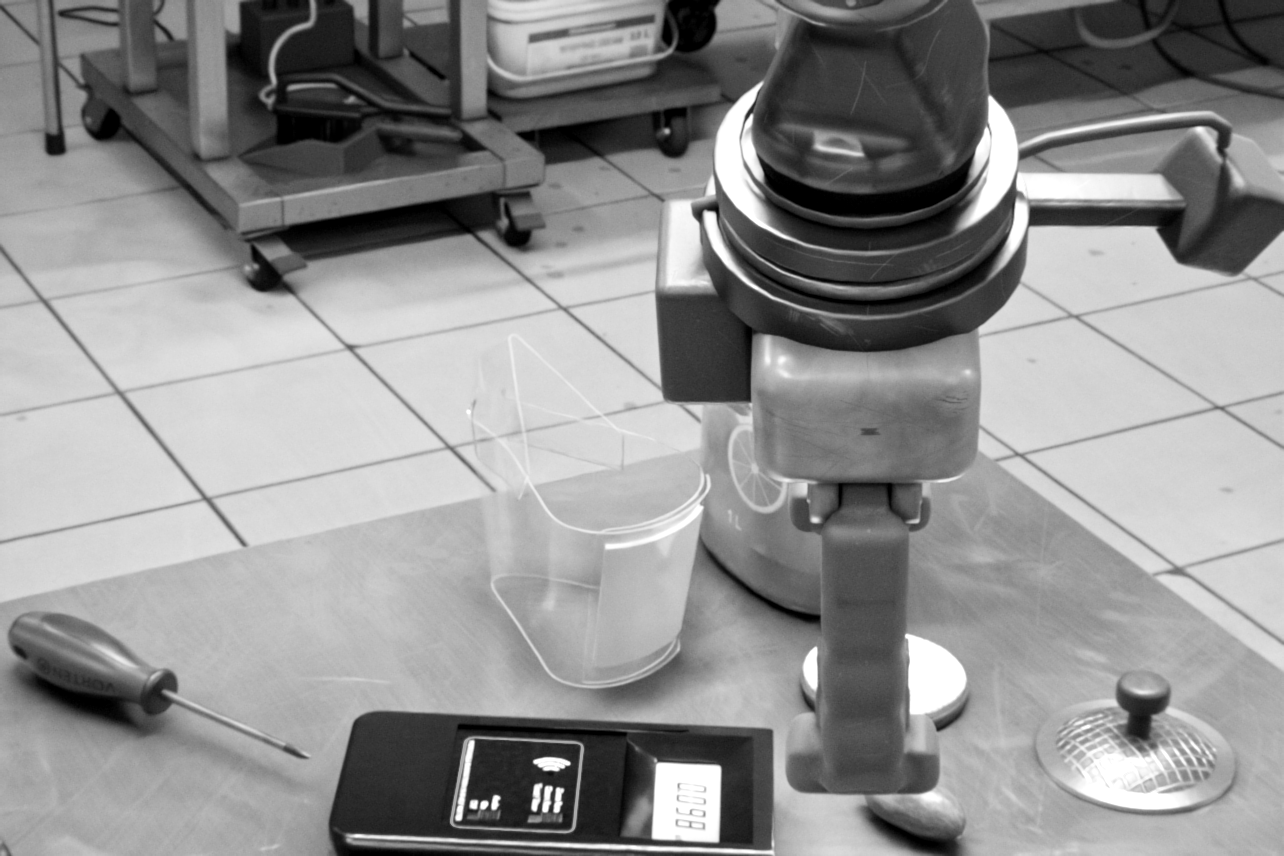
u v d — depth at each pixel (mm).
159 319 3507
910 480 584
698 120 4225
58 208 3827
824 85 539
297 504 3076
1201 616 1123
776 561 1105
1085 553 1167
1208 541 3067
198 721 1029
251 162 3716
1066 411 3352
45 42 3927
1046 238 3845
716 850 914
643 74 4016
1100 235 3861
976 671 1079
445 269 3680
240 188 3566
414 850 916
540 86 3928
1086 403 3374
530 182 3715
